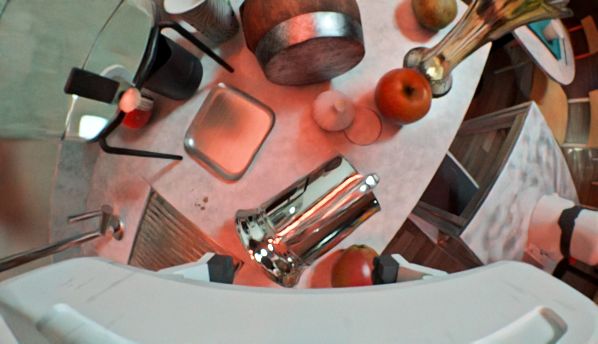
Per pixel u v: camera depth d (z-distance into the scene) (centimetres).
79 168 29.2
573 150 91.4
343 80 27.3
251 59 28.4
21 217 17.7
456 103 25.5
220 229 30.4
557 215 25.3
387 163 27.3
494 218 34.9
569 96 87.4
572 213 20.7
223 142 29.4
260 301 5.7
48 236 26.6
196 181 30.4
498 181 34.4
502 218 34.6
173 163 30.7
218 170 29.2
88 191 33.9
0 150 10.3
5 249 12.5
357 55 20.1
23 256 10.9
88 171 31.9
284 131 28.5
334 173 20.3
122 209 32.7
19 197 16.7
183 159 30.4
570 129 90.7
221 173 29.0
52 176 24.9
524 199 33.5
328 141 28.0
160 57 25.4
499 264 6.2
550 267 32.2
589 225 14.7
